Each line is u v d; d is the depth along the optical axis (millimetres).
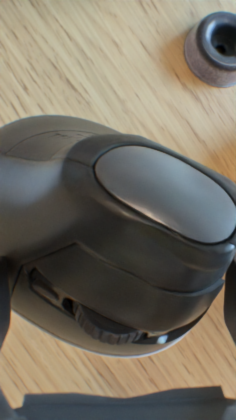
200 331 238
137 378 227
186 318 120
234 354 242
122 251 104
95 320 123
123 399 73
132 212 98
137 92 236
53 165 112
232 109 251
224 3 254
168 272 104
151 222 97
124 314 119
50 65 224
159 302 112
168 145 239
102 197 100
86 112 228
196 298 112
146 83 238
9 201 125
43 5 225
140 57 238
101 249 106
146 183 99
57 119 159
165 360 232
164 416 68
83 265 112
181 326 134
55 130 148
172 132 240
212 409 71
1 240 128
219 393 77
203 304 117
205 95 247
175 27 245
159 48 241
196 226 96
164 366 231
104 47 233
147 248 101
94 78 230
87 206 102
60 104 225
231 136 250
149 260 103
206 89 247
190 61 241
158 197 98
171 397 75
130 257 104
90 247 107
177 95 242
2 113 216
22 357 212
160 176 101
